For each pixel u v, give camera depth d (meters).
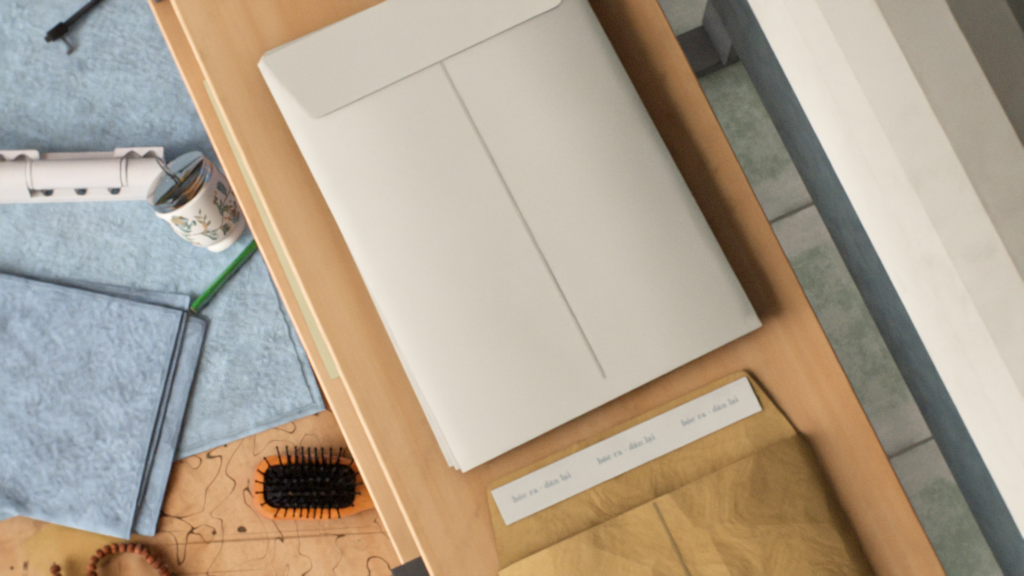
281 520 1.861
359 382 1.193
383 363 1.195
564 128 1.209
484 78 1.215
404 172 1.202
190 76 1.548
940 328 1.841
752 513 1.171
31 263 1.907
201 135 1.934
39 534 1.857
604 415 1.190
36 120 1.936
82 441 1.865
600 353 1.182
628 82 1.218
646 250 1.195
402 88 1.213
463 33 1.219
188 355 1.887
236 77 1.231
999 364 1.773
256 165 1.220
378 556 1.855
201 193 1.849
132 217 1.917
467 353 1.181
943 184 1.787
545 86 1.214
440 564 1.171
